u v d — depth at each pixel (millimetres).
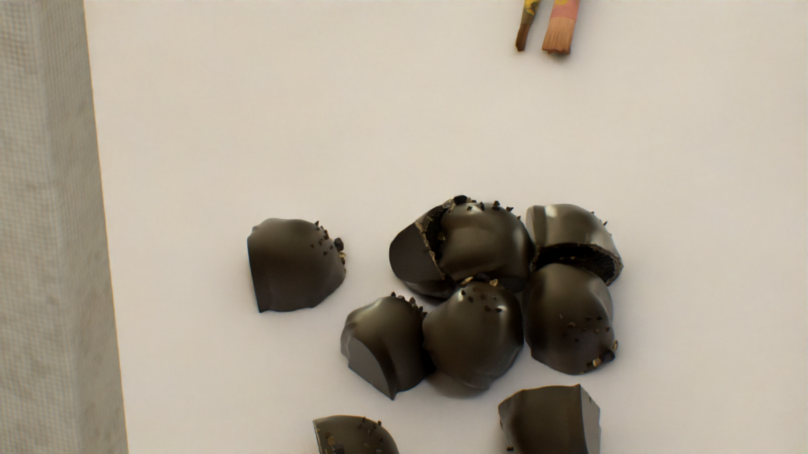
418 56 881
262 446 761
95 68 897
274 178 845
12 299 453
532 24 887
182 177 852
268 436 764
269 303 800
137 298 814
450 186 833
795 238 799
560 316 757
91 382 466
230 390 780
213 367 788
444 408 765
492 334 750
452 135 850
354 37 892
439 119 857
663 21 880
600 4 890
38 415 467
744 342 770
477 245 767
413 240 783
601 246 774
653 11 885
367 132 855
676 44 871
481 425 757
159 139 866
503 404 736
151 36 905
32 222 441
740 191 816
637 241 804
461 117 856
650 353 770
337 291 804
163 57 896
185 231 833
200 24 906
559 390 725
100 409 472
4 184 439
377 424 736
